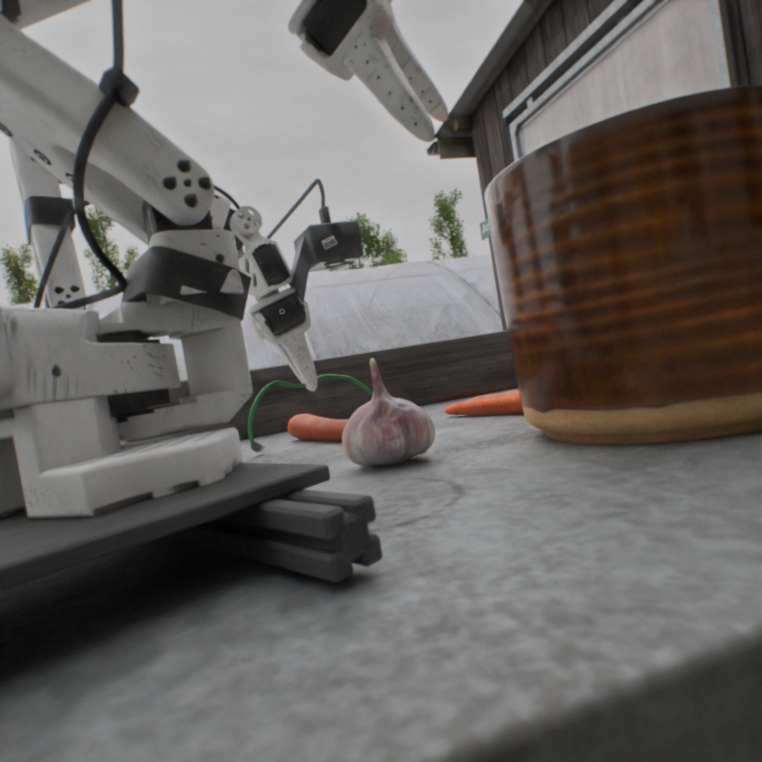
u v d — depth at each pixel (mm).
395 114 272
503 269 324
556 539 162
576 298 274
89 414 189
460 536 179
